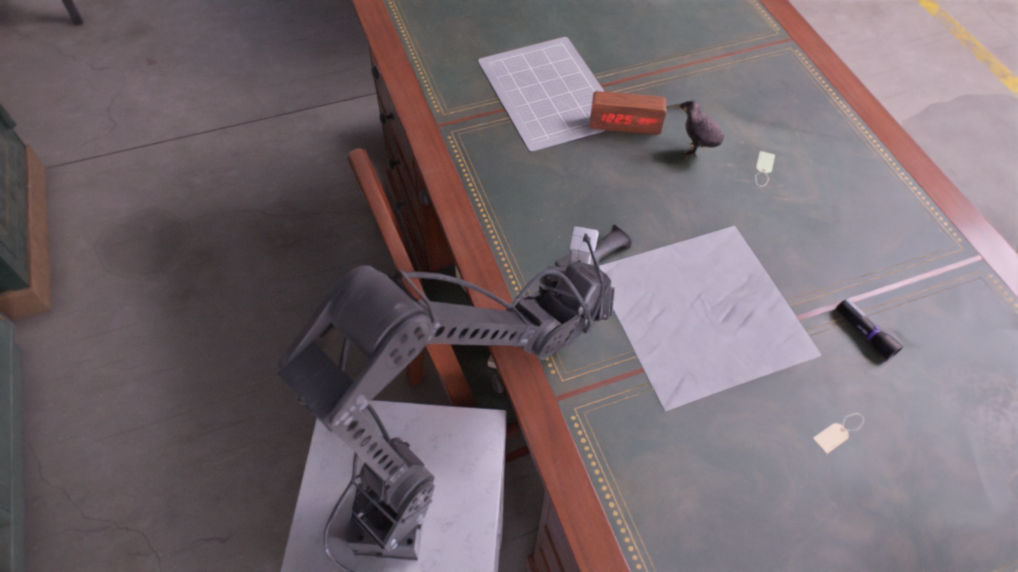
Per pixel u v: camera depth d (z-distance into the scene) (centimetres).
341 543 112.0
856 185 150.4
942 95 278.1
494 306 132.7
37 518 186.2
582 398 123.3
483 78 165.1
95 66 276.2
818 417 122.4
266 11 295.9
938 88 280.2
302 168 251.3
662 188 148.8
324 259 231.1
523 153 153.1
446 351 122.9
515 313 99.7
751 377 126.0
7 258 202.0
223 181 247.4
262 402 204.5
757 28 176.7
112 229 235.5
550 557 150.0
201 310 220.1
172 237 234.4
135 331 215.7
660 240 141.6
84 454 195.4
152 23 290.2
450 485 117.3
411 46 170.4
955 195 149.4
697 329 130.9
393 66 166.5
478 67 167.1
